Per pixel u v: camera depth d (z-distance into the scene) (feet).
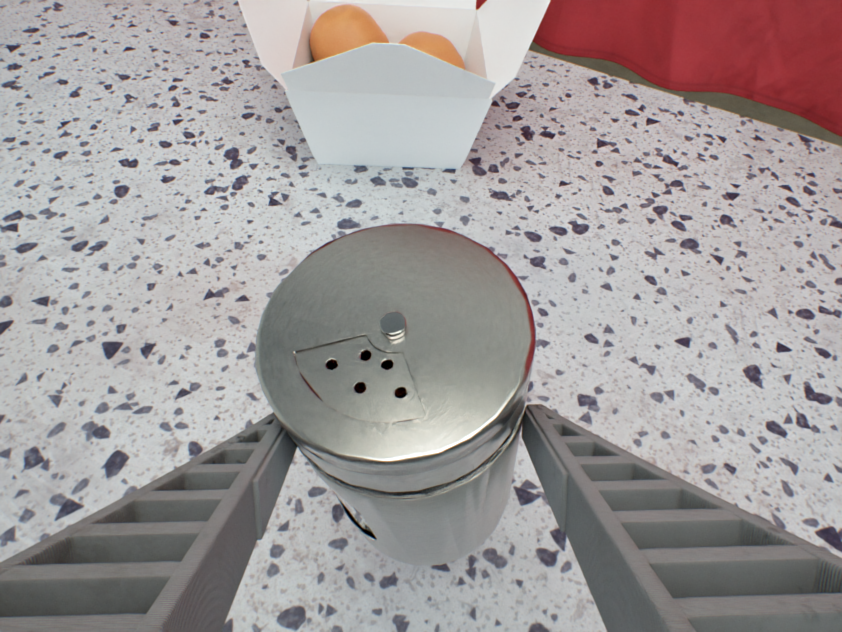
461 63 1.388
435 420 0.386
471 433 0.380
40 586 0.254
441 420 0.386
